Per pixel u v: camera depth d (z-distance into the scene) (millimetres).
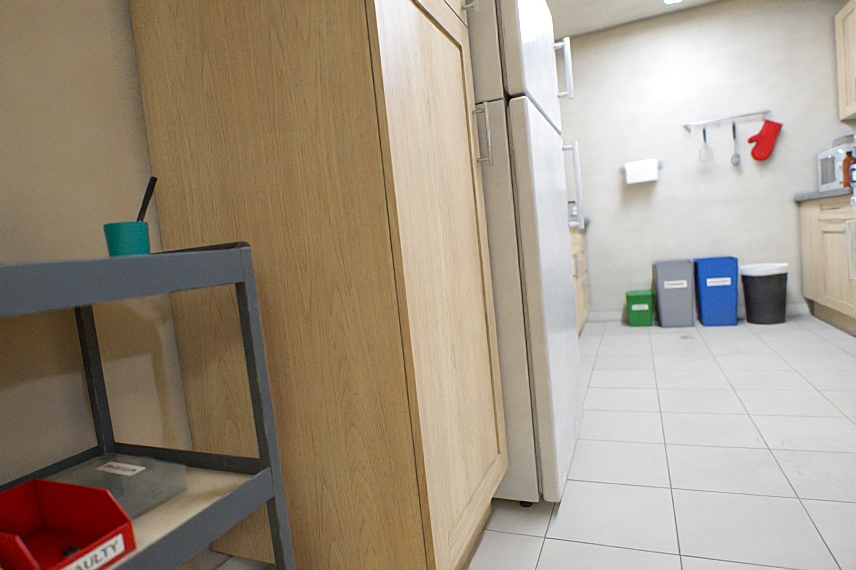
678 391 2319
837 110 3414
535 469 1409
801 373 2374
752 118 3622
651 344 3277
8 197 816
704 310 3609
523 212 1332
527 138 1305
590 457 1743
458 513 1052
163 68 1021
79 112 934
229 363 1048
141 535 619
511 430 1422
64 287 479
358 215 879
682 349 3064
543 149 1485
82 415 906
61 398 875
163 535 562
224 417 1074
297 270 947
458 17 1251
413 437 892
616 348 3272
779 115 3554
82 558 527
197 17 970
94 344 882
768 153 3553
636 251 4054
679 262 3912
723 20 3616
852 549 1119
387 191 853
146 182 1060
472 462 1155
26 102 848
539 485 1421
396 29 911
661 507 1386
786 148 3562
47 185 874
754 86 3592
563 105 4138
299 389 981
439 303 1024
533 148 1329
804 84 3471
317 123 890
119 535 569
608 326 4027
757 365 2578
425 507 900
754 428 1826
